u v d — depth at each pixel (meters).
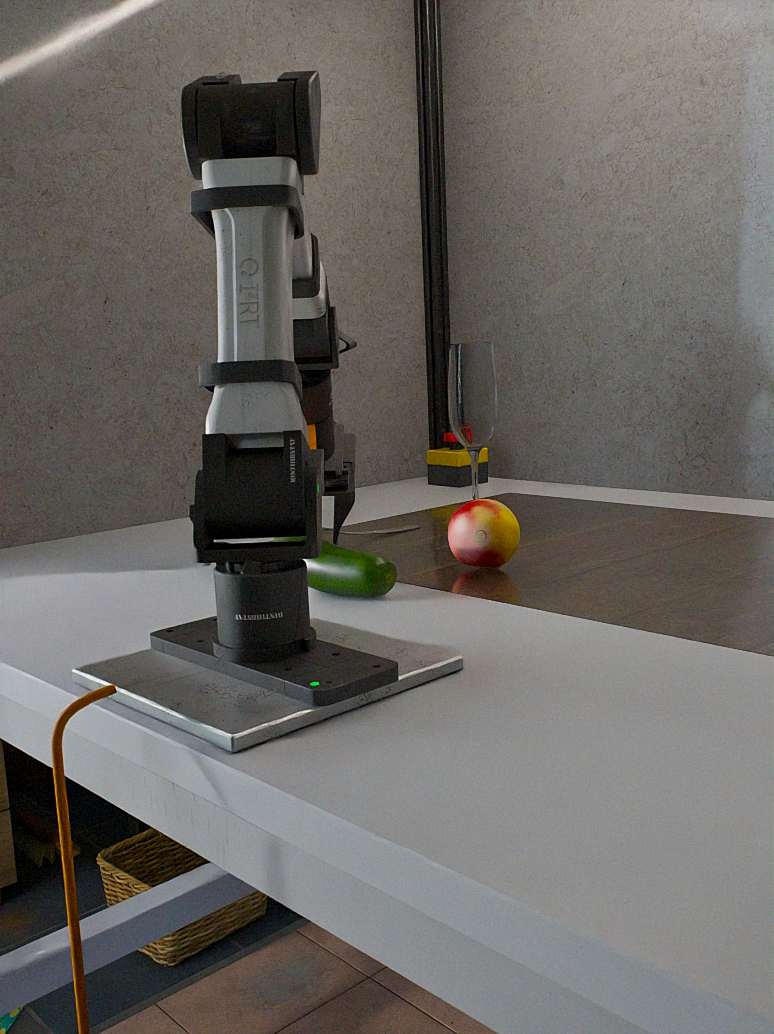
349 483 1.075
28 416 1.232
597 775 0.525
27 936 1.699
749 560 0.987
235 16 1.375
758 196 1.272
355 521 1.304
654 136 1.361
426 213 1.636
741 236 1.295
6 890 1.848
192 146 0.716
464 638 0.774
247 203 0.701
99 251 1.274
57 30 1.213
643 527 1.175
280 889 0.554
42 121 1.210
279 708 0.611
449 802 0.502
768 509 1.258
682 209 1.347
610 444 1.482
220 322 0.696
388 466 1.648
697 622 0.787
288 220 0.717
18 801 2.212
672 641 0.744
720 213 1.310
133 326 1.315
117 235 1.288
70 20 1.222
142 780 0.651
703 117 1.308
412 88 1.605
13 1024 1.480
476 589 0.920
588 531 1.166
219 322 0.697
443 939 0.462
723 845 0.450
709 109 1.301
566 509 1.319
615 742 0.566
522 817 0.483
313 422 1.025
